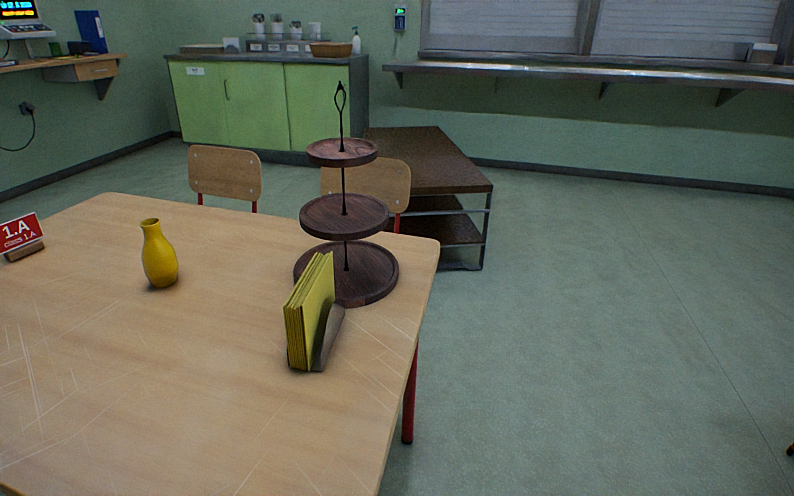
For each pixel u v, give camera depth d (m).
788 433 1.311
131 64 3.947
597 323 1.814
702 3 2.915
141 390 0.623
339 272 0.899
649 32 3.081
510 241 2.480
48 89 3.212
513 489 1.172
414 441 1.309
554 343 1.704
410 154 2.411
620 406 1.423
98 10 3.548
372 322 0.768
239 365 0.671
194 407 0.597
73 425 0.566
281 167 3.672
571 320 1.833
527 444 1.298
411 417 1.247
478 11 3.361
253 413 0.589
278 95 3.424
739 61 2.938
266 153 3.756
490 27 3.384
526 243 2.458
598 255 2.335
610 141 3.317
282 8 3.653
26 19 2.937
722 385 1.499
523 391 1.485
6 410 0.585
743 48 2.943
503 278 2.130
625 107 3.187
